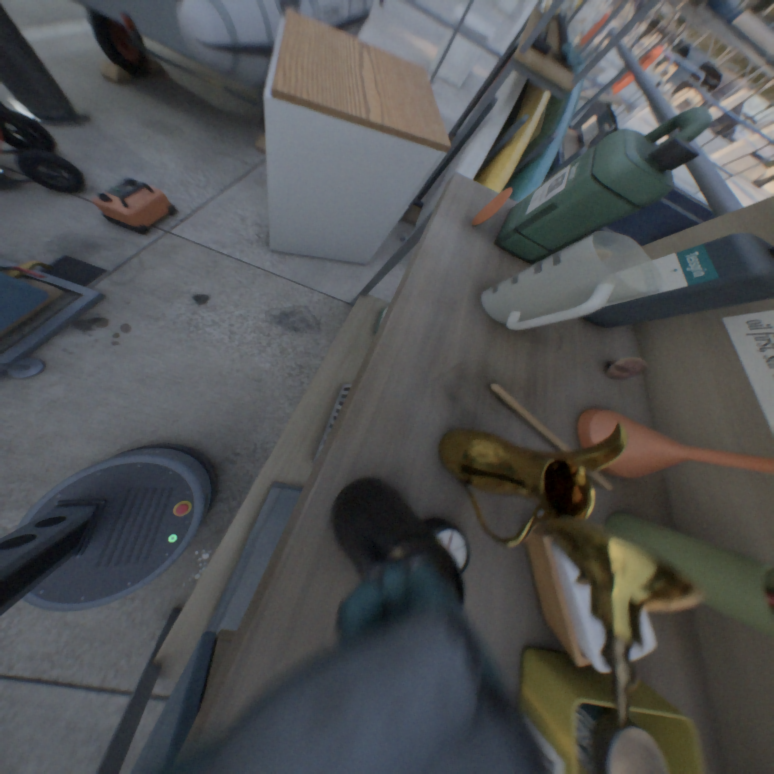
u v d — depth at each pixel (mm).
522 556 260
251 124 1715
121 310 1003
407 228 1745
